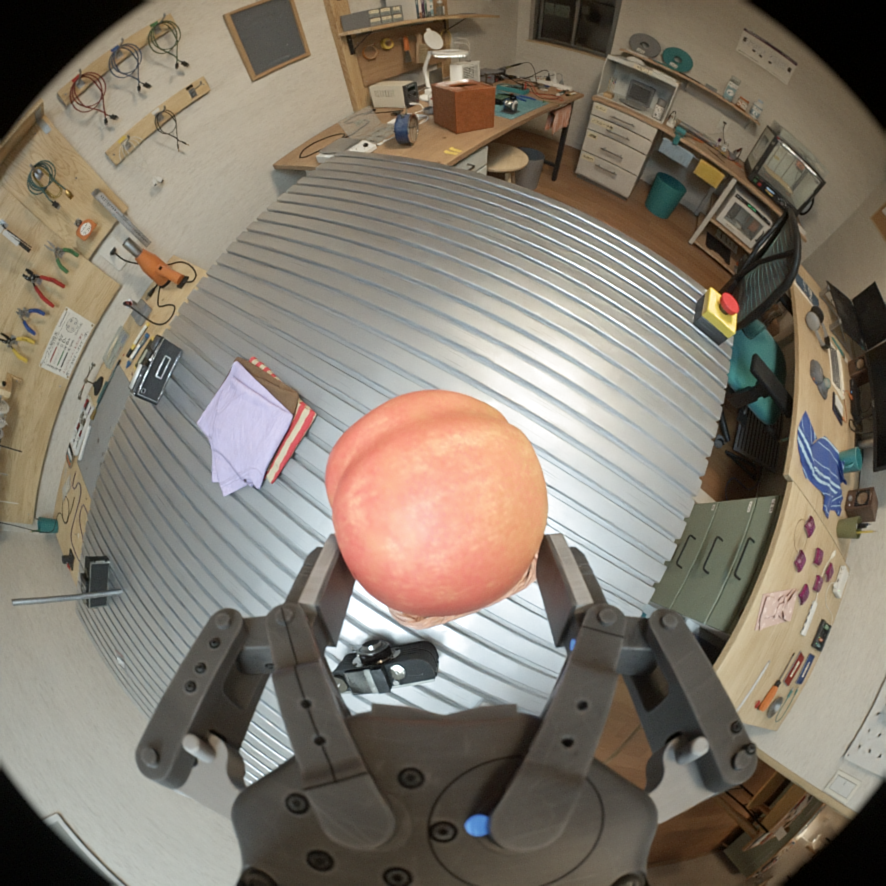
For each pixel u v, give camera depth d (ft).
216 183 2.152
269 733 1.167
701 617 2.066
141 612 1.282
